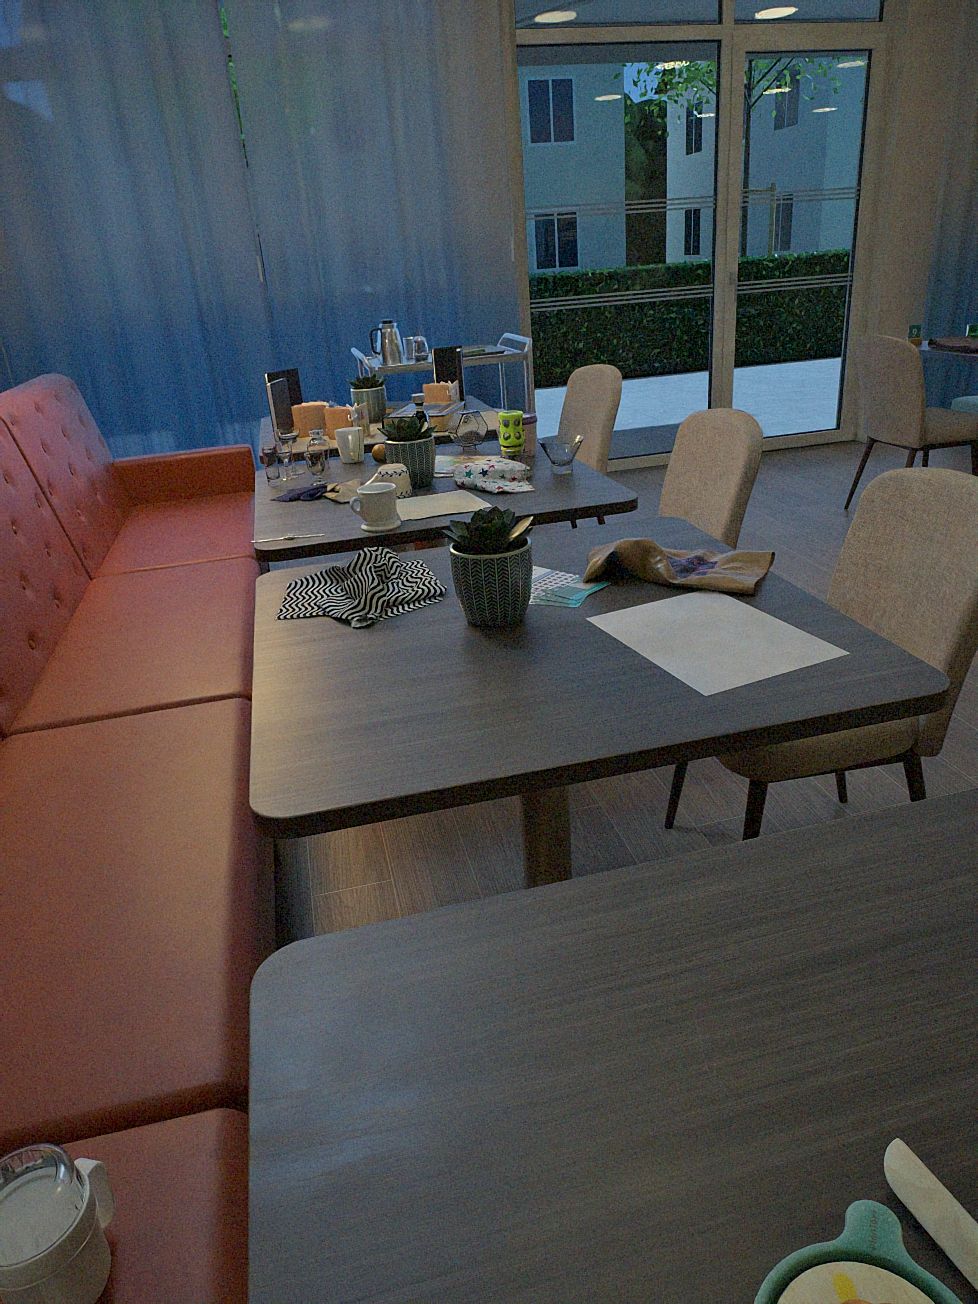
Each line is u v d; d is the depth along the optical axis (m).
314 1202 0.554
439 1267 0.513
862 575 1.848
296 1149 0.589
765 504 4.623
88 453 3.341
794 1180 0.545
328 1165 0.577
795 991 0.683
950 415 4.075
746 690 1.144
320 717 1.160
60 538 2.664
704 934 0.746
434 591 1.537
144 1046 1.058
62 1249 0.727
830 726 1.082
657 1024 0.663
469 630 1.395
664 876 0.819
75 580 2.645
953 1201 0.505
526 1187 0.554
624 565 1.537
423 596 1.527
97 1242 0.776
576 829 2.145
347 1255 0.523
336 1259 0.521
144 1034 1.075
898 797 2.168
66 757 1.730
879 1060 0.620
